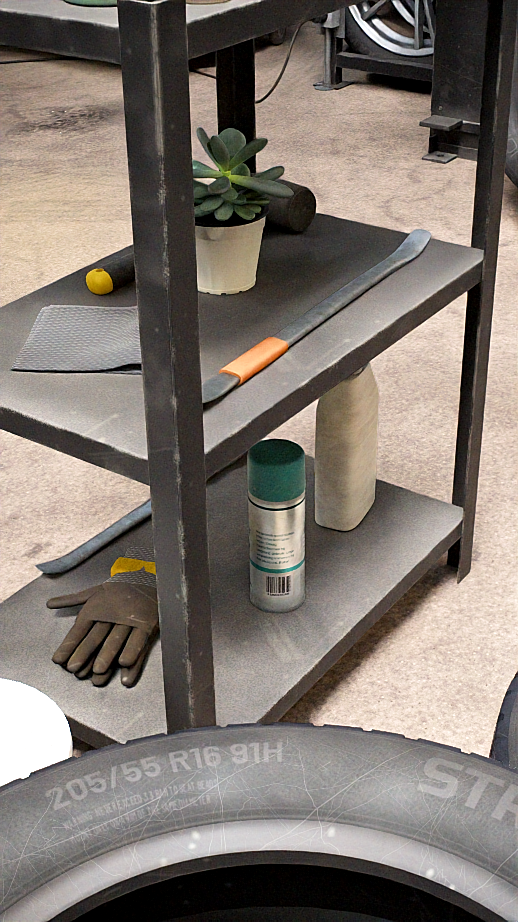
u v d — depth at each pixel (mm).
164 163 932
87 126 3552
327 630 1461
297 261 1468
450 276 1425
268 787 845
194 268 1001
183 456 1065
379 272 1412
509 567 1732
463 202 2977
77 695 1371
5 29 970
